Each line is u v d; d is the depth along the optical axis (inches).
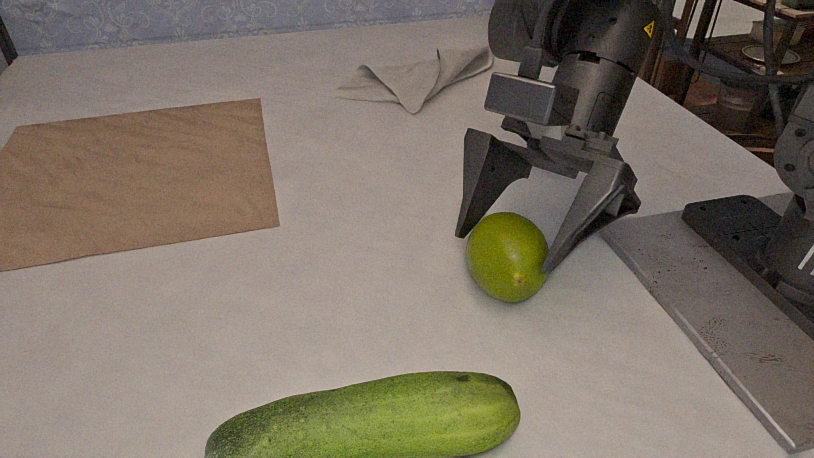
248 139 23.80
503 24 17.23
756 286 15.71
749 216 17.78
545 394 13.42
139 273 17.08
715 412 12.98
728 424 12.72
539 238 14.74
